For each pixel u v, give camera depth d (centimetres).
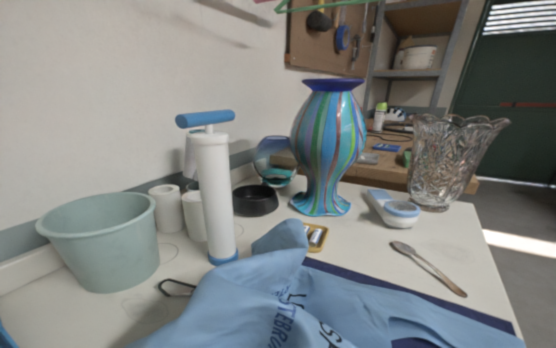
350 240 46.9
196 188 56.0
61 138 36.9
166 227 48.5
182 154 57.2
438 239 47.2
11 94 31.5
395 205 50.4
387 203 51.2
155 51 45.8
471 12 235.9
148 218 34.1
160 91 48.6
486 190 262.3
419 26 225.5
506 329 29.5
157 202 45.9
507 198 243.1
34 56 32.4
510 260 154.8
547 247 167.9
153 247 36.6
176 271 38.7
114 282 33.3
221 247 38.3
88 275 32.0
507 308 32.4
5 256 34.7
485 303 33.1
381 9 170.7
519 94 255.7
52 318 30.7
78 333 28.8
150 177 51.4
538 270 146.5
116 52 40.4
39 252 36.3
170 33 47.5
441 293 34.6
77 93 37.2
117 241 30.7
